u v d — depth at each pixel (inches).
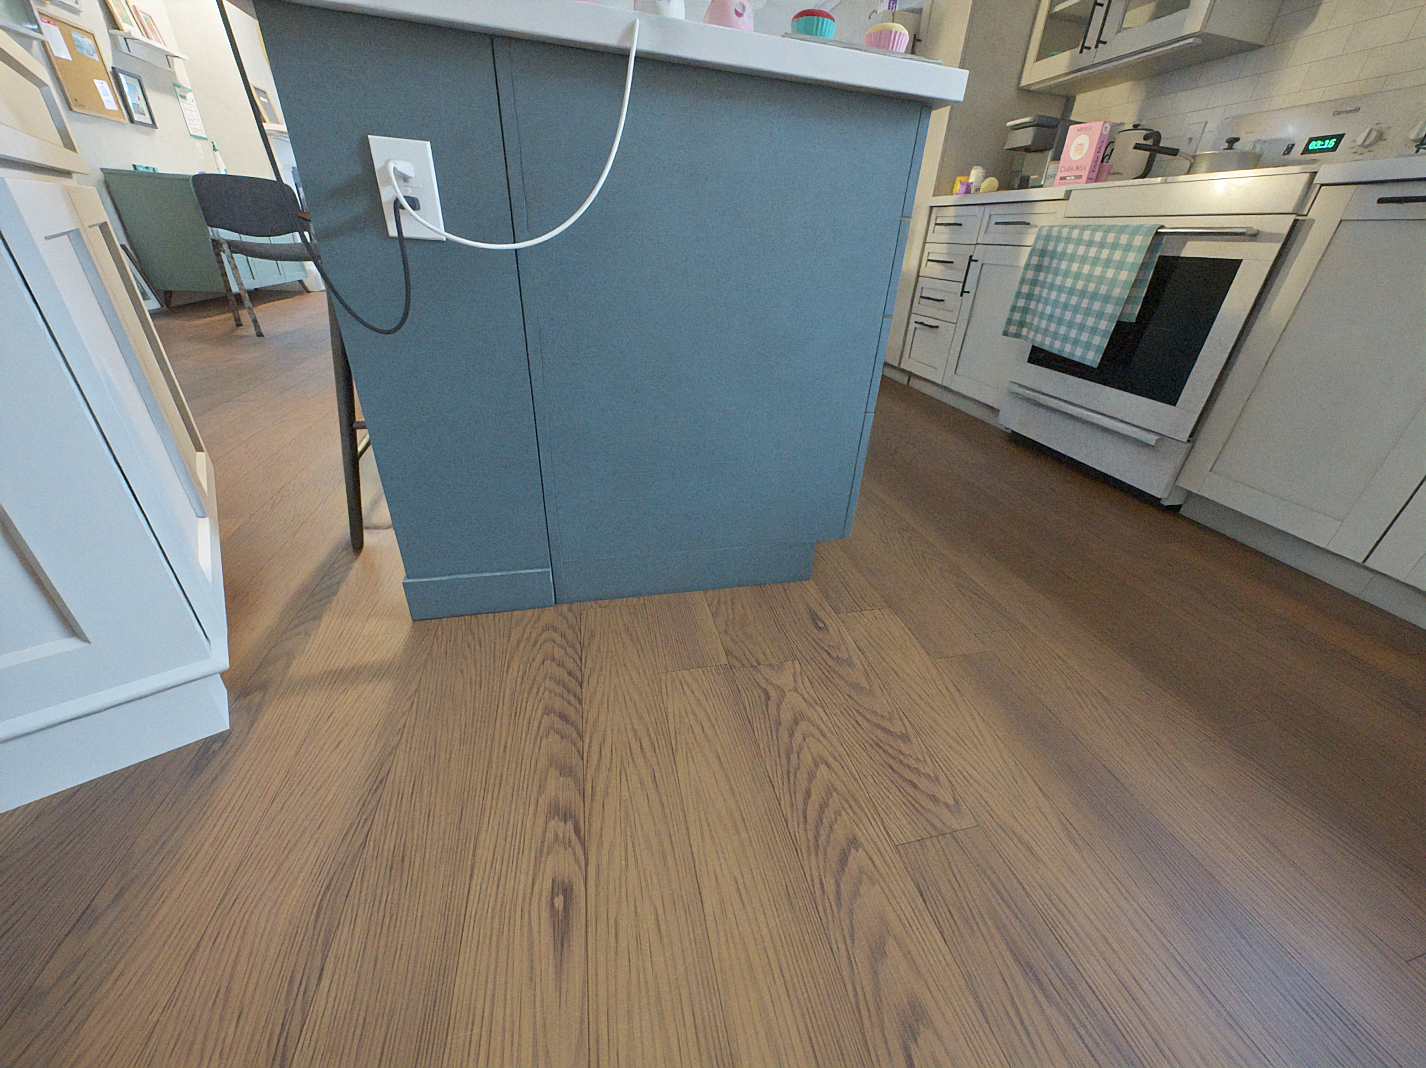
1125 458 68.83
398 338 31.22
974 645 41.45
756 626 41.74
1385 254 46.43
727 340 36.09
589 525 39.95
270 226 128.07
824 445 41.82
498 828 26.52
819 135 31.78
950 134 98.44
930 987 21.94
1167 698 37.71
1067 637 43.12
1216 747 34.09
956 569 51.32
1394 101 59.60
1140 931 24.32
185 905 22.76
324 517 52.09
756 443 40.25
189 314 138.63
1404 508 46.45
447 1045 19.45
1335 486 50.52
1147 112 87.19
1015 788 30.47
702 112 29.81
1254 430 56.36
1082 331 69.97
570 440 36.58
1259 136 71.28
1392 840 29.16
